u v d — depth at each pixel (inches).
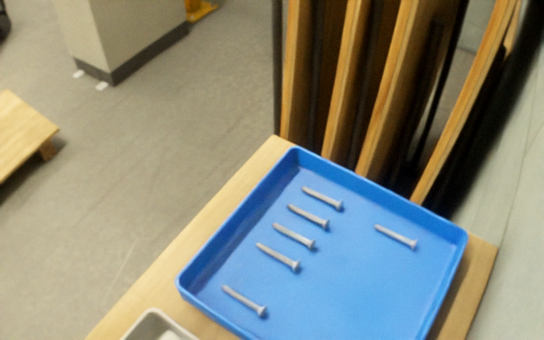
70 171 66.93
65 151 70.04
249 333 10.06
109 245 57.62
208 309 10.48
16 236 58.48
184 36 91.95
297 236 12.52
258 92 77.93
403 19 23.32
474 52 86.49
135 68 83.62
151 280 12.07
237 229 12.97
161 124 73.28
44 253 56.60
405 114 40.78
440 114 73.39
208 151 68.71
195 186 64.15
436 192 41.74
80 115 76.13
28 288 52.71
